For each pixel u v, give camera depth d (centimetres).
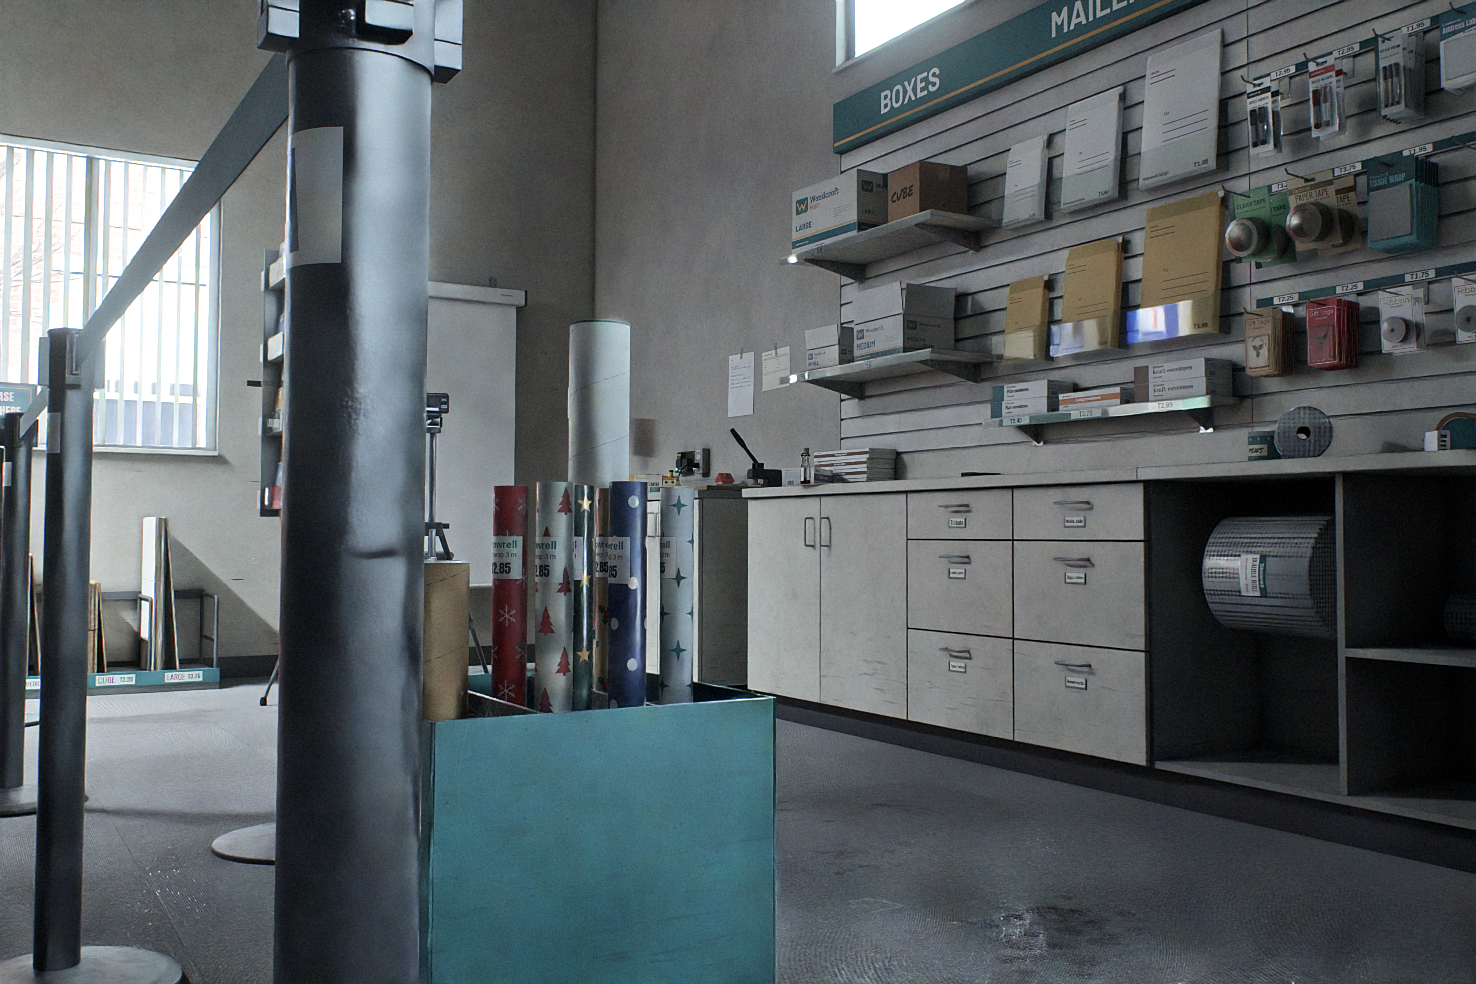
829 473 494.6
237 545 627.1
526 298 696.6
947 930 227.9
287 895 56.9
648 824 139.6
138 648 599.0
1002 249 444.2
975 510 389.3
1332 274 338.0
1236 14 366.6
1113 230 402.0
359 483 57.2
